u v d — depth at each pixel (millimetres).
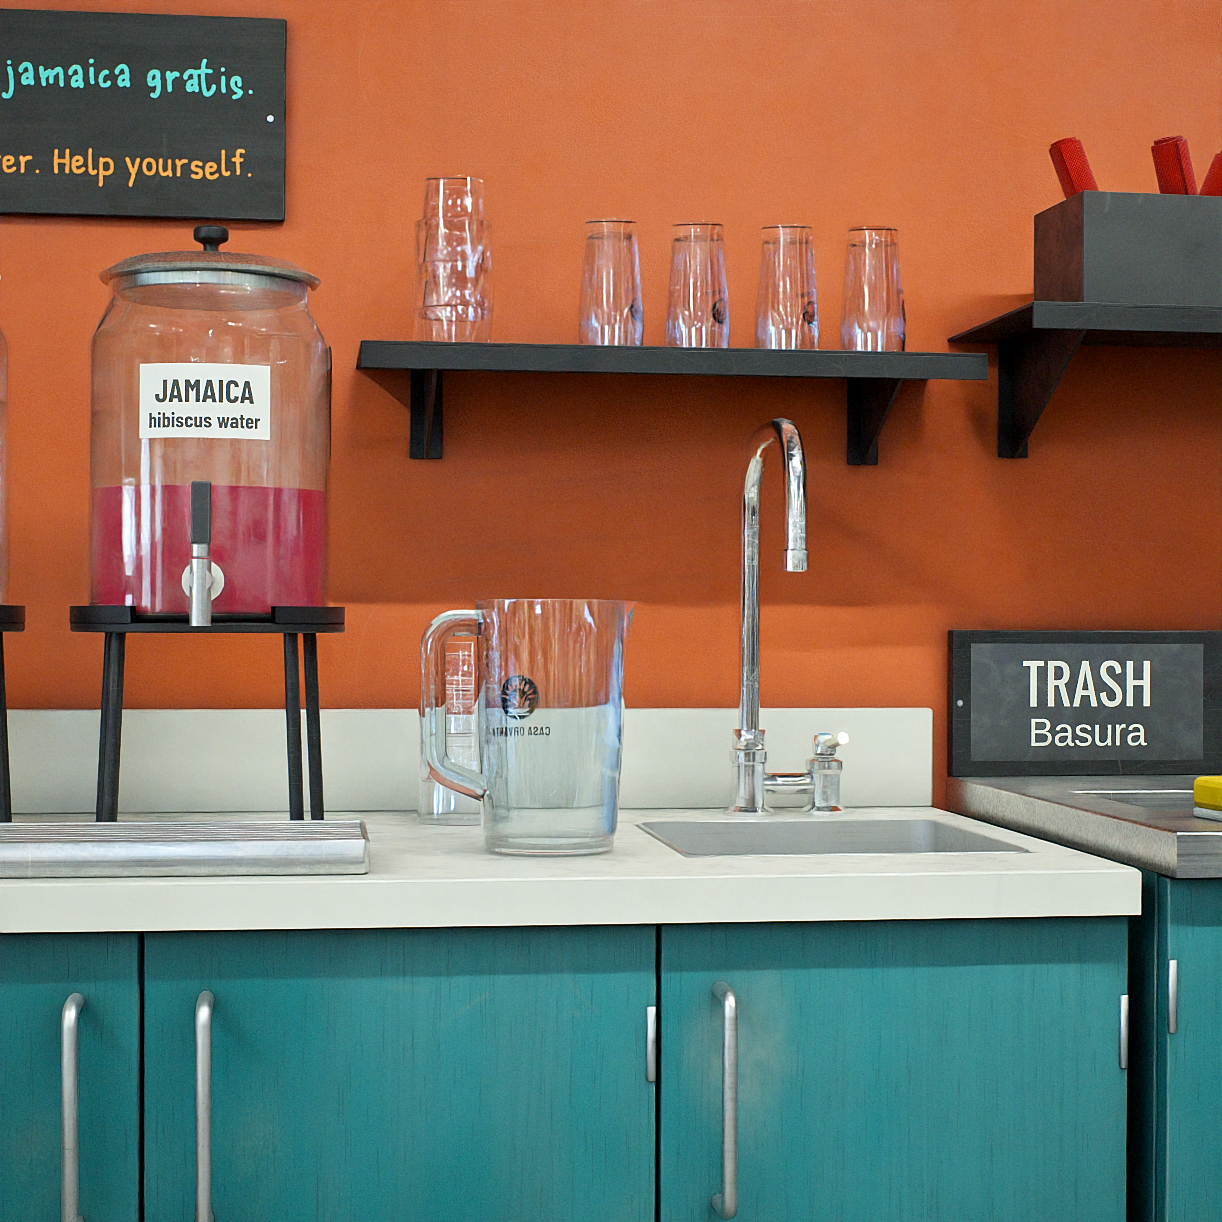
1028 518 2246
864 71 2225
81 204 2103
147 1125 1570
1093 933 1670
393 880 1578
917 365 2025
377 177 2155
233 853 1585
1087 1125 1669
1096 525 2257
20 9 2097
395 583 2155
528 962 1609
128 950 1569
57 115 2100
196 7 2132
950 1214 1653
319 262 2147
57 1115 1561
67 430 2112
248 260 1782
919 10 2234
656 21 2196
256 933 1582
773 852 2038
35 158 2097
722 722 2177
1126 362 2262
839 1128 1641
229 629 1745
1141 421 2264
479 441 2168
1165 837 1660
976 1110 1656
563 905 1593
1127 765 2237
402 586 2156
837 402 2219
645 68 2194
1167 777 2210
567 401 2180
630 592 2188
